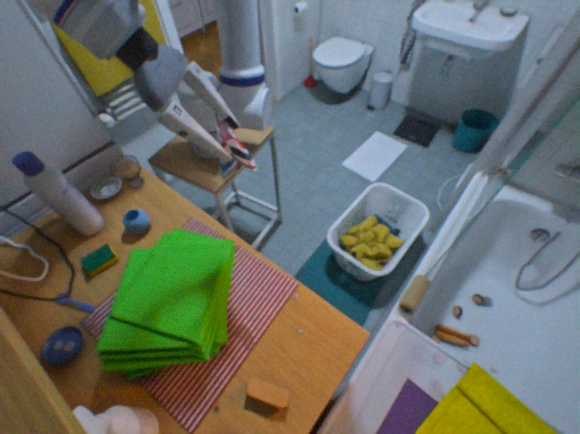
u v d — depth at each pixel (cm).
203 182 117.8
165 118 42.1
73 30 36.5
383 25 235.5
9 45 74.0
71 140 96.3
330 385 65.8
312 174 224.5
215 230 89.9
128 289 67.8
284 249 188.2
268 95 110.1
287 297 77.3
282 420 62.4
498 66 205.8
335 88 255.7
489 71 211.0
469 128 215.4
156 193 98.8
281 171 226.9
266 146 243.4
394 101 272.7
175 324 61.7
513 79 205.3
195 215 93.3
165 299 65.7
